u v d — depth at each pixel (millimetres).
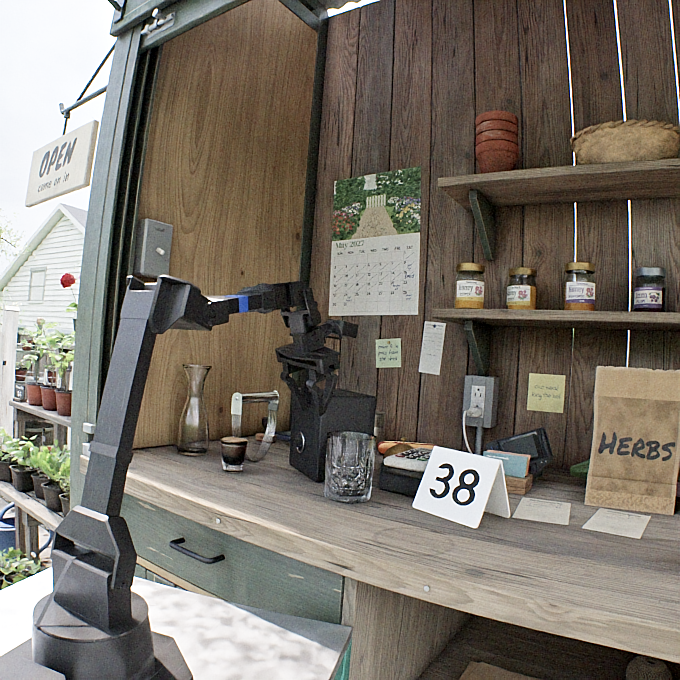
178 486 795
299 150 1466
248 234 1307
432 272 1307
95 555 488
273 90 1356
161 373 1095
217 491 790
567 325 1043
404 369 1336
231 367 1276
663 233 995
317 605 688
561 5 1129
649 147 876
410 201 1353
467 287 1076
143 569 917
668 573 501
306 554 614
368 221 1424
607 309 1060
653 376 762
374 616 704
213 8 834
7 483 1605
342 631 630
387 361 1365
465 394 1188
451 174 1290
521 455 919
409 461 834
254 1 1265
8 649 488
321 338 898
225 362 1258
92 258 963
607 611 420
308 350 884
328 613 677
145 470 873
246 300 700
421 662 882
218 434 1244
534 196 1099
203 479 854
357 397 929
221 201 1222
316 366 845
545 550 591
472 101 1264
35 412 1765
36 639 424
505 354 1188
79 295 983
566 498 841
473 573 522
